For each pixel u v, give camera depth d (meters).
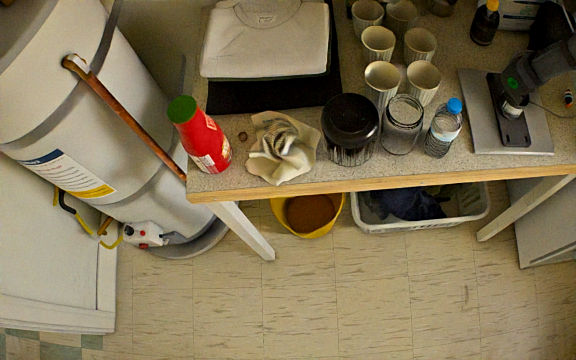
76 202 1.504
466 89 0.795
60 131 0.763
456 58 0.836
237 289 1.649
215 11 0.873
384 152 0.789
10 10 0.568
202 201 0.841
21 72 0.583
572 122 0.743
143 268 1.737
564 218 1.091
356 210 1.409
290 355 1.533
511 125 0.744
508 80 0.670
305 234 1.423
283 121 0.833
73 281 1.421
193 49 1.283
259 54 0.822
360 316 1.543
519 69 0.617
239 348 1.570
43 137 0.744
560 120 0.750
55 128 0.746
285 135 0.766
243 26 0.861
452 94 0.808
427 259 1.571
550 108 0.763
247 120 0.856
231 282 1.663
